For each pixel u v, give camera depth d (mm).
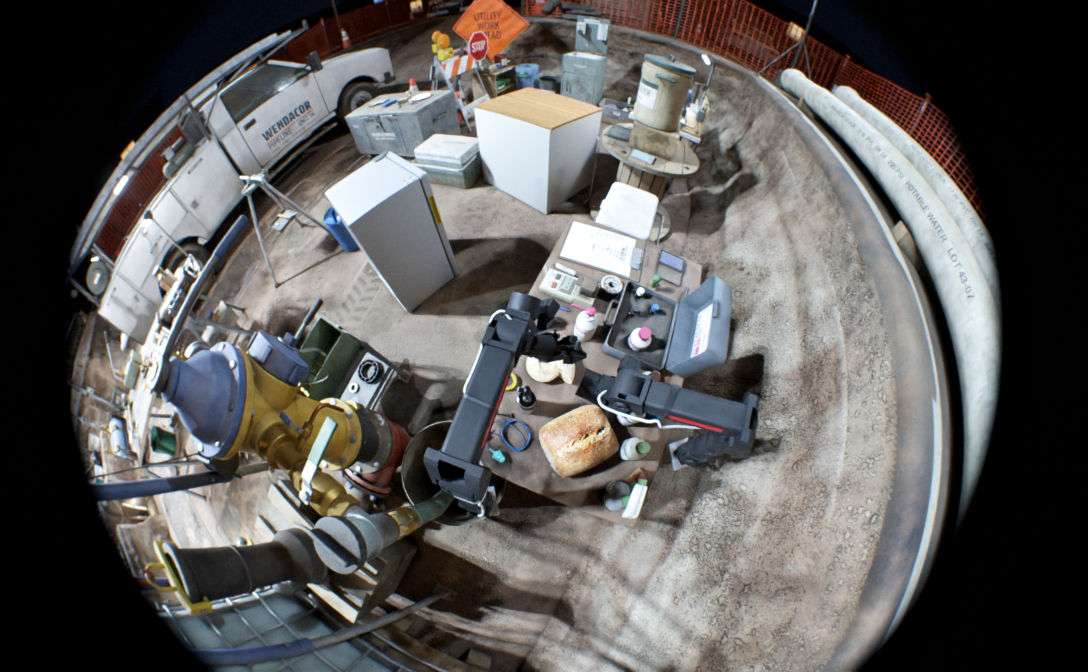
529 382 862
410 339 1750
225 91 1006
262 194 2795
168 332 823
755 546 597
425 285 1755
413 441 1200
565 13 2404
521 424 809
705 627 507
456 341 1745
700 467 1079
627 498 558
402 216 1258
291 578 547
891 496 212
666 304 935
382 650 635
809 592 285
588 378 565
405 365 1676
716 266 1689
